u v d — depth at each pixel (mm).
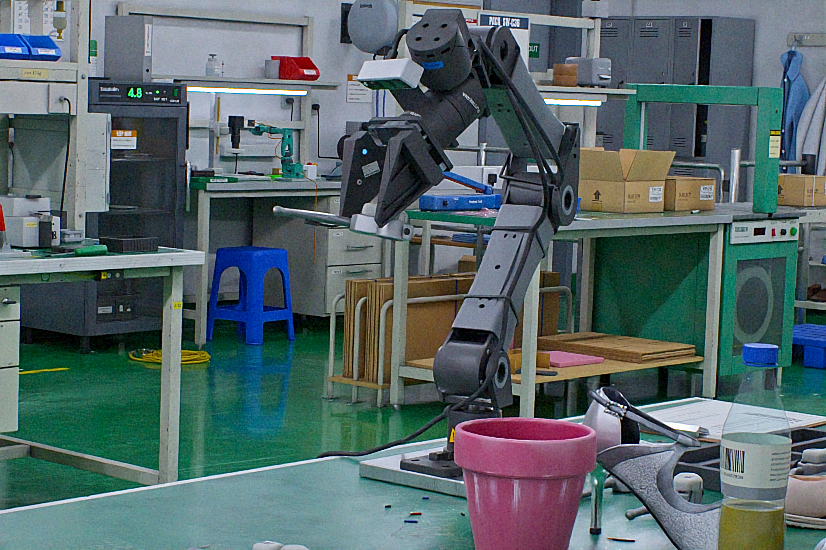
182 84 9350
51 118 5819
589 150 8068
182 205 9397
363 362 8071
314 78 10425
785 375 9257
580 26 8528
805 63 12137
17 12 9298
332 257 10099
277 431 7242
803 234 10256
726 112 12199
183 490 2208
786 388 8828
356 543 1978
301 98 10725
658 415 2833
